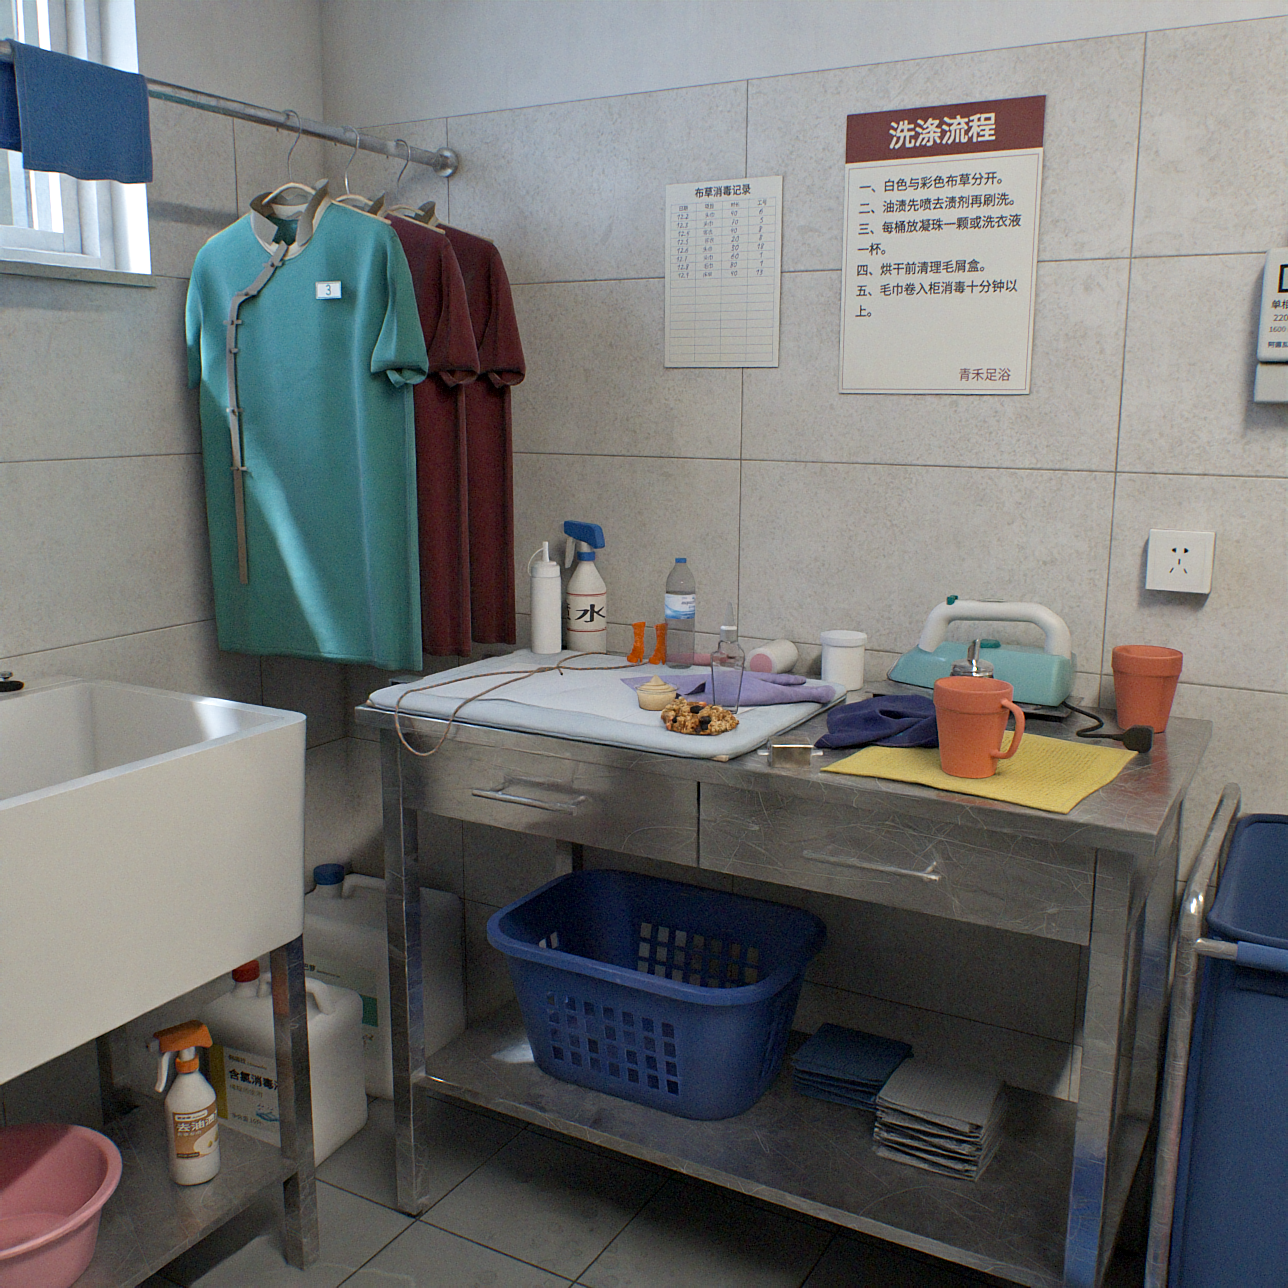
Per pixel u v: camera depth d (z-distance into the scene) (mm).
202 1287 1883
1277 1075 1327
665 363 2167
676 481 2197
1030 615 1849
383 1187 2129
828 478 2062
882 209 1945
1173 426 1798
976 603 1891
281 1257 1952
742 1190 1766
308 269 1979
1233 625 1801
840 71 1945
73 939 1478
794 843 1595
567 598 2245
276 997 1848
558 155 2206
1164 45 1724
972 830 1479
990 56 1836
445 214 2340
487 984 2594
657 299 2158
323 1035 2164
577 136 2182
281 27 2331
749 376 2100
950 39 1861
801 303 2036
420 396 2081
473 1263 1943
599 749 1685
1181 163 1738
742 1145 1841
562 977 1936
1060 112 1803
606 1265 1940
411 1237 2002
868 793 1508
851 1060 1978
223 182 2249
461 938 2608
